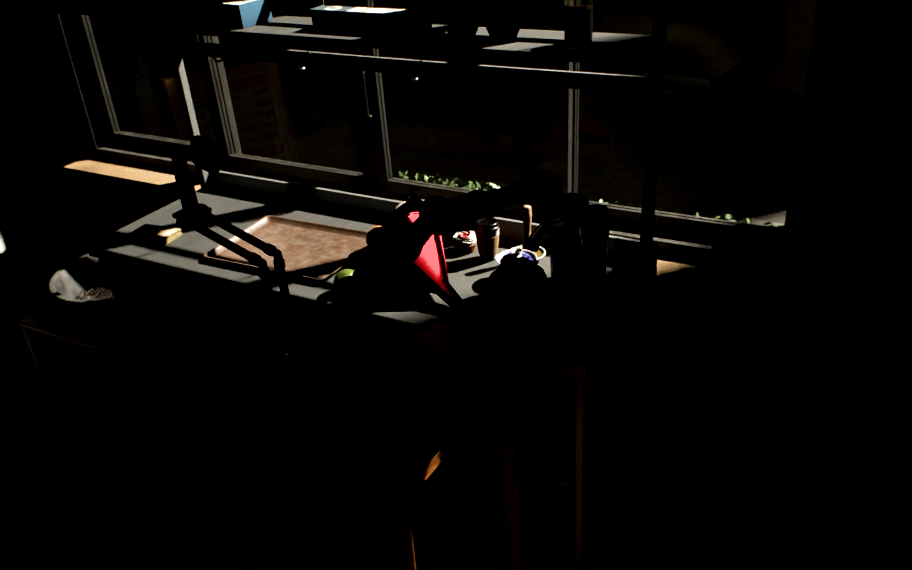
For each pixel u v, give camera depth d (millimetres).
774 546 2384
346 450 1547
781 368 2198
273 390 1730
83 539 2587
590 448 1937
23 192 3298
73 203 3398
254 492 2717
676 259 2234
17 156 3248
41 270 3432
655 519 2501
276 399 1701
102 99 3178
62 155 3288
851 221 1939
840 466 2250
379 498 1476
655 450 2528
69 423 3110
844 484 2268
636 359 2159
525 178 1625
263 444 1588
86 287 2968
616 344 1964
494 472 2255
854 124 1841
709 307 2219
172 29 2270
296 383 1746
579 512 1979
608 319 1900
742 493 2446
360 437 1577
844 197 1922
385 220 2462
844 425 2188
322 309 2069
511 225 2264
